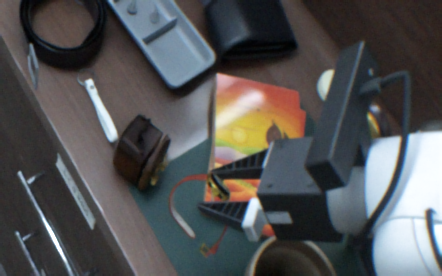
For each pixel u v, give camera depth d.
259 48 0.960
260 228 0.627
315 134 0.516
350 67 0.530
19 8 0.929
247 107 0.895
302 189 0.573
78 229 0.982
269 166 0.618
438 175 0.488
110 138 0.879
